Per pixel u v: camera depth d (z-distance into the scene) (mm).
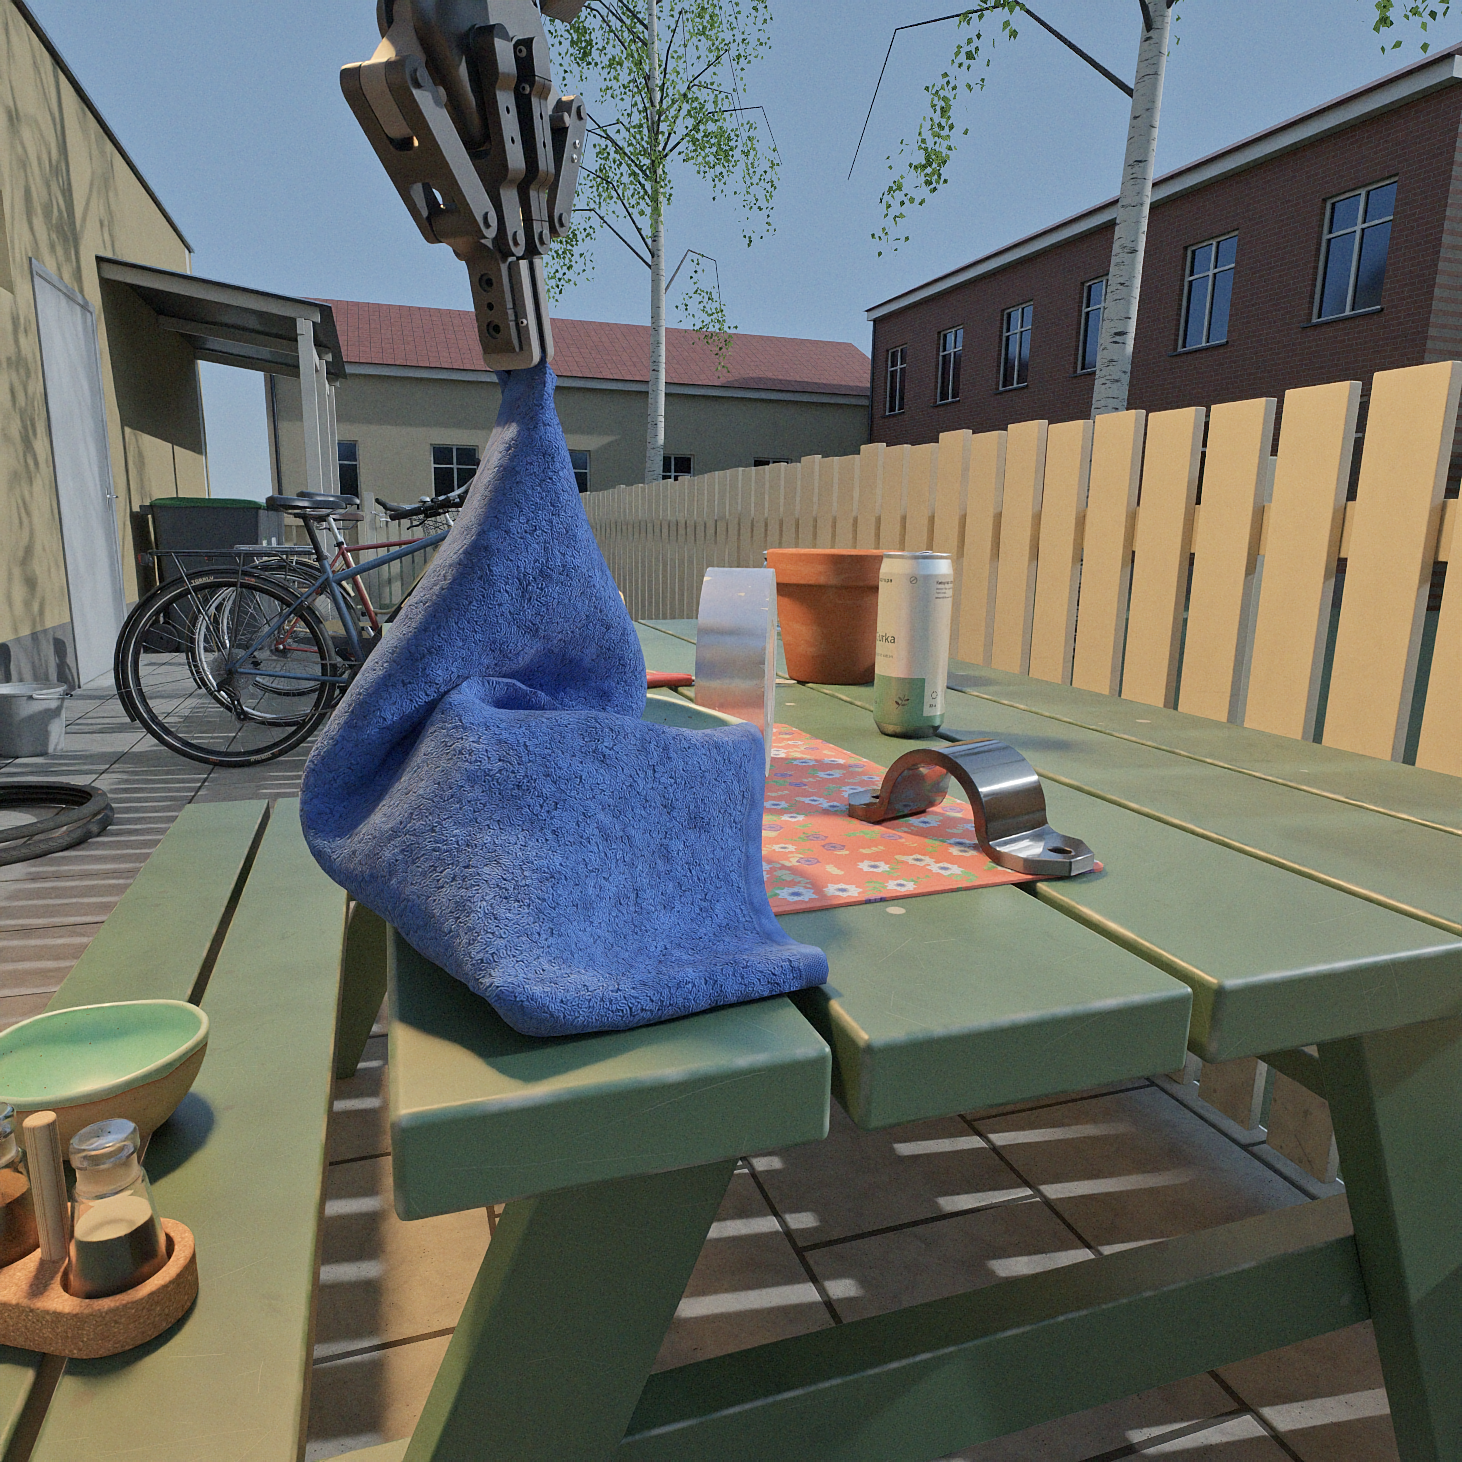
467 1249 1239
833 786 637
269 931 1121
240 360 9353
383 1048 1710
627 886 361
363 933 1578
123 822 2968
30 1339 549
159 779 3467
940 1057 333
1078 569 1738
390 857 343
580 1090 294
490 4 336
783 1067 314
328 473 8288
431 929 327
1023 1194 1362
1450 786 672
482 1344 459
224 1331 566
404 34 308
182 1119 766
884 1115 330
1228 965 384
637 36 11577
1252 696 1380
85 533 5571
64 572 5161
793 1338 612
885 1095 329
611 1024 320
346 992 1587
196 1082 817
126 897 1215
